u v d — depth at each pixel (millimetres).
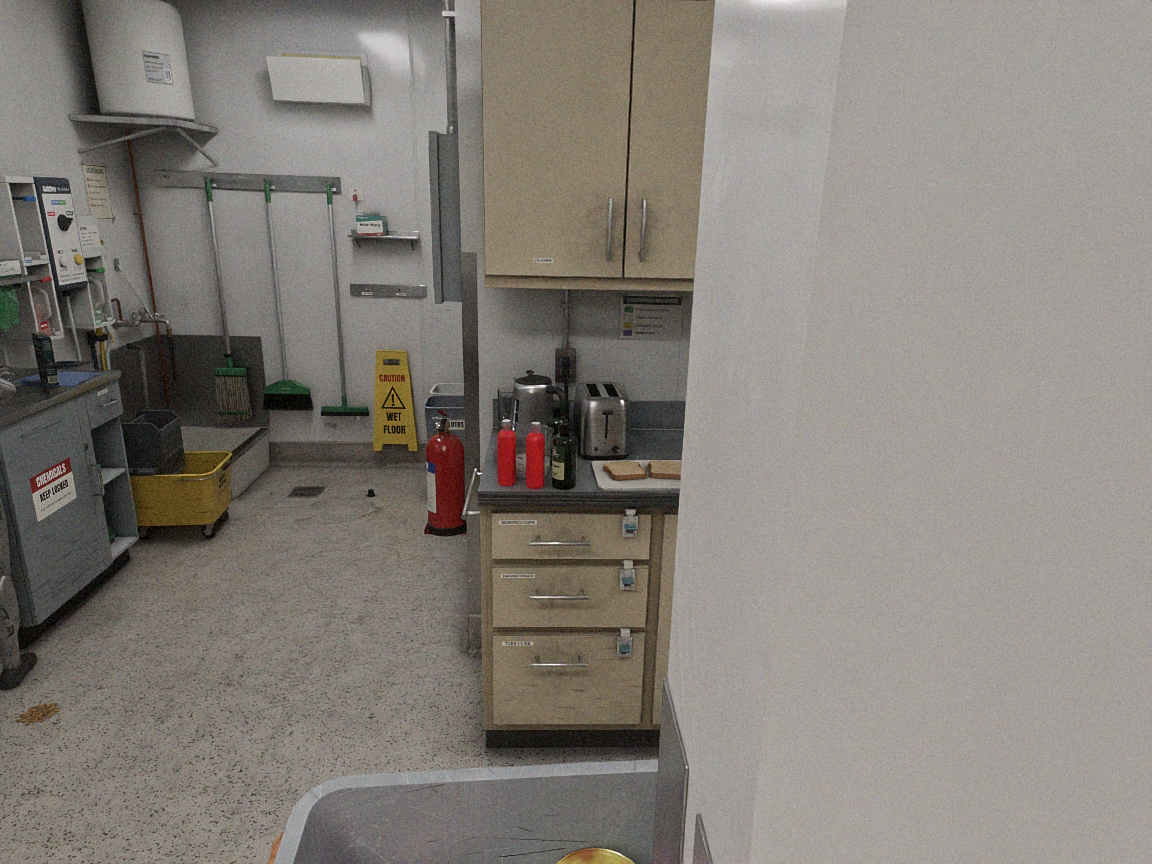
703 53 2063
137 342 4459
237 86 4286
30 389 3063
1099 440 161
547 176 2141
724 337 221
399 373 4732
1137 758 185
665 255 2215
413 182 4459
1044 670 177
